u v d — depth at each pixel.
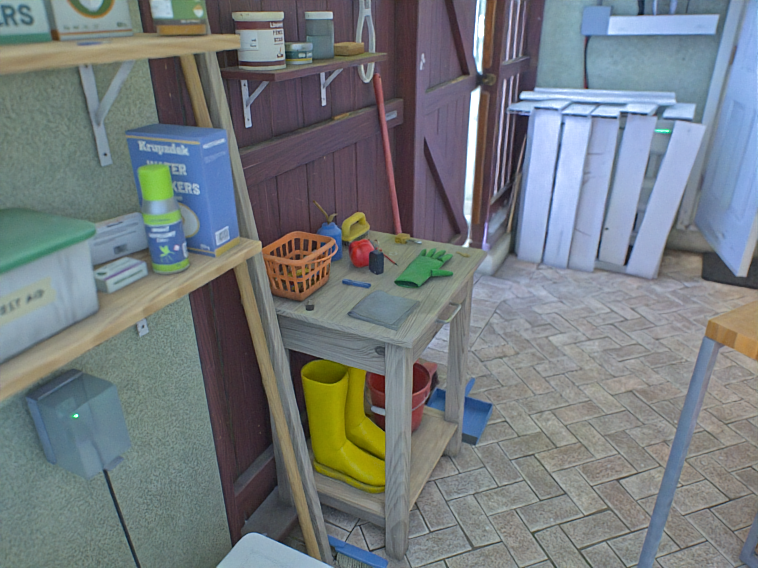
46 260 0.700
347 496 1.736
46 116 0.878
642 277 3.457
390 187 2.047
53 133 0.894
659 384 2.497
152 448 1.228
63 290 0.733
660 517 1.233
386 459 1.561
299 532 1.812
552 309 3.108
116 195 1.022
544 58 3.749
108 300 0.827
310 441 1.954
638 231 3.438
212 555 1.506
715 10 3.250
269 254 1.513
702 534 1.800
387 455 1.553
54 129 0.894
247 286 1.231
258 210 1.538
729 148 3.242
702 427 2.252
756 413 2.318
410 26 2.015
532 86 3.812
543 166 3.430
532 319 3.012
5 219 0.773
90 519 1.111
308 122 1.670
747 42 3.129
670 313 3.059
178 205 0.884
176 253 0.895
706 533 1.799
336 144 1.761
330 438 1.736
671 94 3.326
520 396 2.427
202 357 1.313
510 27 3.344
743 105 3.112
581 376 2.552
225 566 1.263
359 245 1.660
